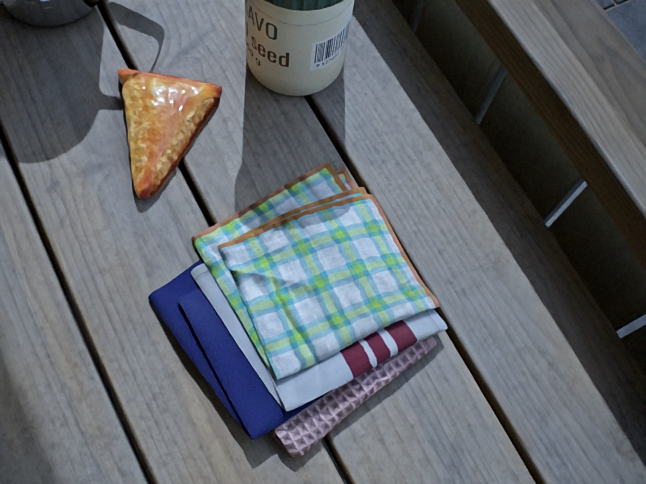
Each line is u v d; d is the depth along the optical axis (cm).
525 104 65.9
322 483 54.1
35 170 61.9
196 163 63.1
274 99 65.9
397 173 64.1
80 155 62.7
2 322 56.8
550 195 68.7
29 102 64.3
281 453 54.7
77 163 62.4
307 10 54.1
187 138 62.9
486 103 73.9
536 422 56.8
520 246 62.3
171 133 61.6
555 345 59.2
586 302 60.8
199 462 54.1
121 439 54.2
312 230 59.3
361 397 55.3
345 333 55.4
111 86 65.4
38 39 66.8
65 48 66.6
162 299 57.8
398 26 70.0
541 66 56.0
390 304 56.8
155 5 69.0
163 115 61.6
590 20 58.1
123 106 64.7
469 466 55.2
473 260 61.5
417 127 65.9
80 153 62.8
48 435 53.9
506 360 58.5
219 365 55.1
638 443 56.6
